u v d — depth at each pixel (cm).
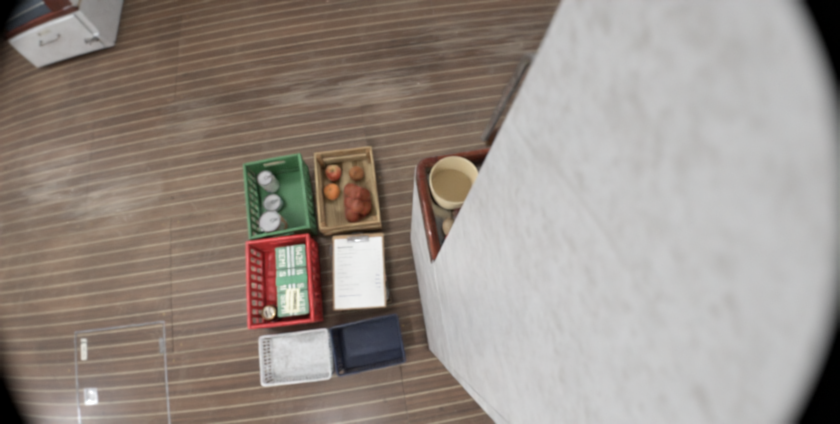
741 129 8.3
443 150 196.0
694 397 11.0
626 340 14.7
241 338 168.3
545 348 24.2
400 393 162.9
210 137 196.5
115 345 165.6
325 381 163.9
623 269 14.4
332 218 183.7
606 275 15.7
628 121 12.7
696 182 10.1
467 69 210.3
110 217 183.3
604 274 15.8
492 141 38.1
